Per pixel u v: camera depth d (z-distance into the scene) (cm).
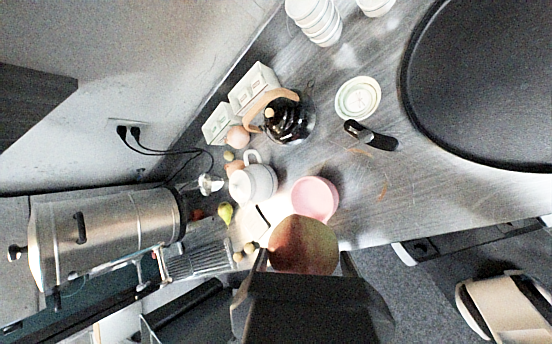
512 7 28.4
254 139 64.1
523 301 45.2
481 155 31.2
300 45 51.2
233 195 52.7
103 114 56.2
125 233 58.2
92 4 33.5
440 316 105.3
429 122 35.1
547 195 27.7
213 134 69.6
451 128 33.3
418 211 37.4
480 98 30.9
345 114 43.6
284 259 19.0
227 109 62.1
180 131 75.9
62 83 42.8
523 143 28.5
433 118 34.7
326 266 19.0
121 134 61.1
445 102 33.6
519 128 28.6
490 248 80.5
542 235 71.9
